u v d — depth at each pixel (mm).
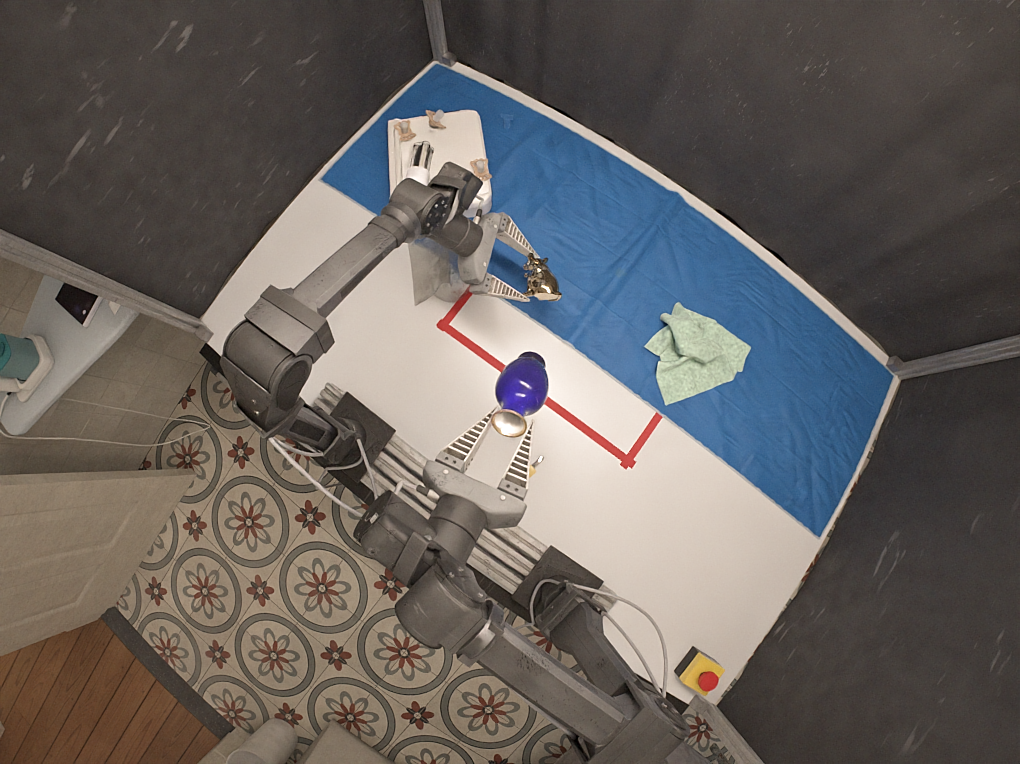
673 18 563
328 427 617
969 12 304
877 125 486
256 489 1556
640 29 616
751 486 823
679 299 873
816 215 717
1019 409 512
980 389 612
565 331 865
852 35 413
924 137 453
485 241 643
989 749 311
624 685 377
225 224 786
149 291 706
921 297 665
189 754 1399
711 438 836
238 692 1445
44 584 1037
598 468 832
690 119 730
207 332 851
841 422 837
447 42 919
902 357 822
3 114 340
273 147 765
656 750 337
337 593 1505
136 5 387
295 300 415
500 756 1414
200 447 1578
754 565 802
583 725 327
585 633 564
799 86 525
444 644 320
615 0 586
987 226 473
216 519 1540
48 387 723
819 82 500
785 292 876
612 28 642
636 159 919
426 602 319
